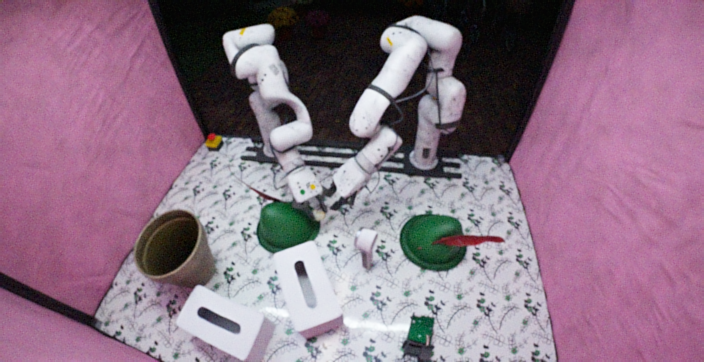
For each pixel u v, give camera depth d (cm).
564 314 64.4
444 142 246.5
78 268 64.7
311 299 79.0
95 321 65.0
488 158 122.2
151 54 89.6
